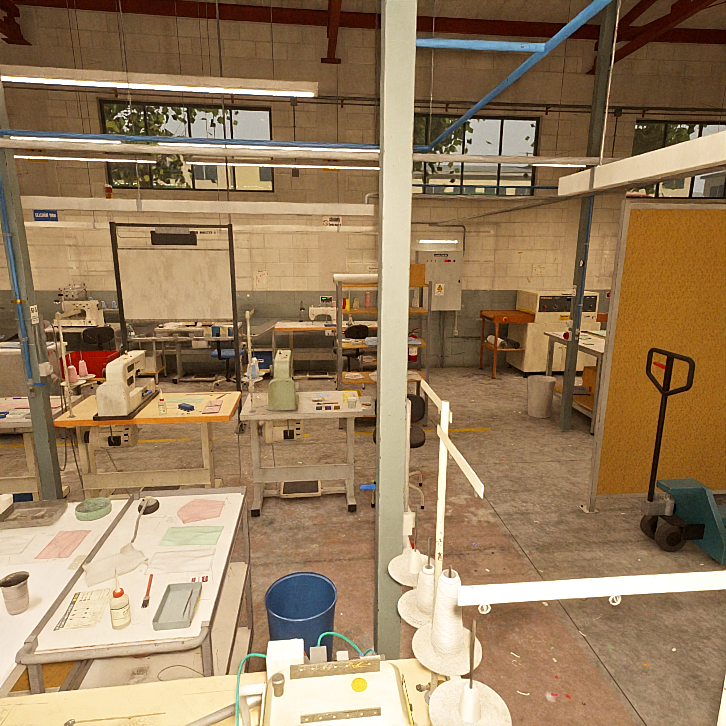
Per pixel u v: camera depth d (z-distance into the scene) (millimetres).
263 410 3295
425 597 1182
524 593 546
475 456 4467
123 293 4709
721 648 2362
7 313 6936
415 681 1216
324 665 887
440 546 1077
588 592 555
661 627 2481
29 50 6288
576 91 7115
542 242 7548
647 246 3159
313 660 959
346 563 2942
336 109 6819
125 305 4735
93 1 6125
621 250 3134
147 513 1928
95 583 1538
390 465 1526
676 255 3193
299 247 7169
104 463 4281
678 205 3116
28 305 2826
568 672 2211
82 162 6626
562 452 4574
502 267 7566
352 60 6711
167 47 6444
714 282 3263
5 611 1462
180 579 1559
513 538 3210
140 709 1144
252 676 1228
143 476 3393
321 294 7349
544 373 7481
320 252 7214
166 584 1537
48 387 3013
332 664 889
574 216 7512
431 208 7253
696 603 2652
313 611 2253
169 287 4743
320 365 7585
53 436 3060
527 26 6722
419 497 3724
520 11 6451
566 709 2037
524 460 4393
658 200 7583
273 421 3379
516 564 2948
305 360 7546
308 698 851
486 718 889
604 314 7143
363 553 3038
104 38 6350
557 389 5827
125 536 1789
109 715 1130
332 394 3666
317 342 7504
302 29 6567
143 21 6355
